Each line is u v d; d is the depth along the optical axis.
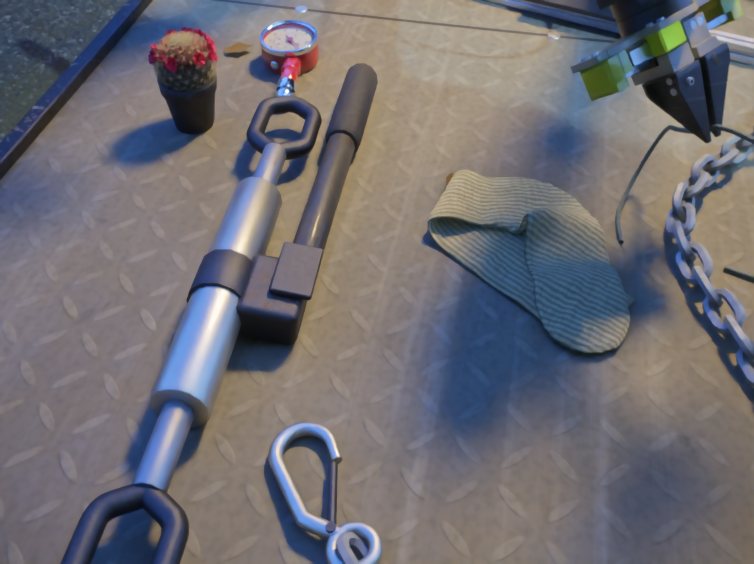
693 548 0.510
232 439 0.561
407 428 0.569
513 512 0.525
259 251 0.647
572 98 0.864
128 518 0.519
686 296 0.662
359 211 0.732
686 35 0.617
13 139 0.780
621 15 0.618
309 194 0.748
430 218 0.699
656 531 0.517
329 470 0.533
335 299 0.655
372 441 0.561
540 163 0.784
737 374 0.606
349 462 0.549
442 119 0.835
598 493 0.535
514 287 0.659
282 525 0.517
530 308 0.645
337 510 0.524
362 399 0.586
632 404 0.586
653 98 0.629
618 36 0.956
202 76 0.778
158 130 0.815
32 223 0.715
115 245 0.697
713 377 0.604
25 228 0.711
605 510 0.527
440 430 0.568
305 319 0.639
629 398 0.589
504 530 0.516
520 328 0.635
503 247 0.693
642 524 0.521
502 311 0.648
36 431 0.564
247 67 0.901
